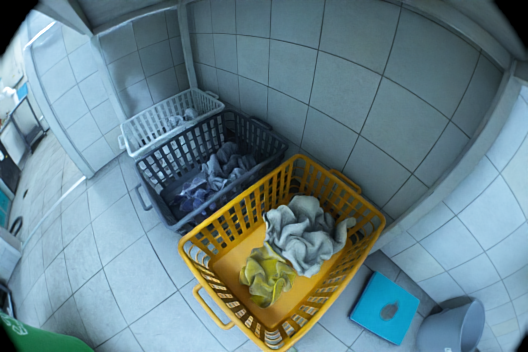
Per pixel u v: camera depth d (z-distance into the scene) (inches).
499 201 7.67
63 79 15.97
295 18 15.13
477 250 11.42
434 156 13.40
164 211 23.50
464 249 13.32
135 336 17.50
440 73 8.53
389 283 22.67
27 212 25.31
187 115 38.40
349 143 21.66
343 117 20.08
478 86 5.87
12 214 22.19
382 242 22.42
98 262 23.43
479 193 9.96
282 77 22.95
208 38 27.67
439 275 18.16
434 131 12.16
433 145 12.96
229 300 17.99
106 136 33.50
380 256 26.72
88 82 21.85
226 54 27.59
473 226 11.54
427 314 19.27
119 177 35.02
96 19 8.97
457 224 13.59
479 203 10.23
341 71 16.40
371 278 23.83
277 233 26.02
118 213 29.74
